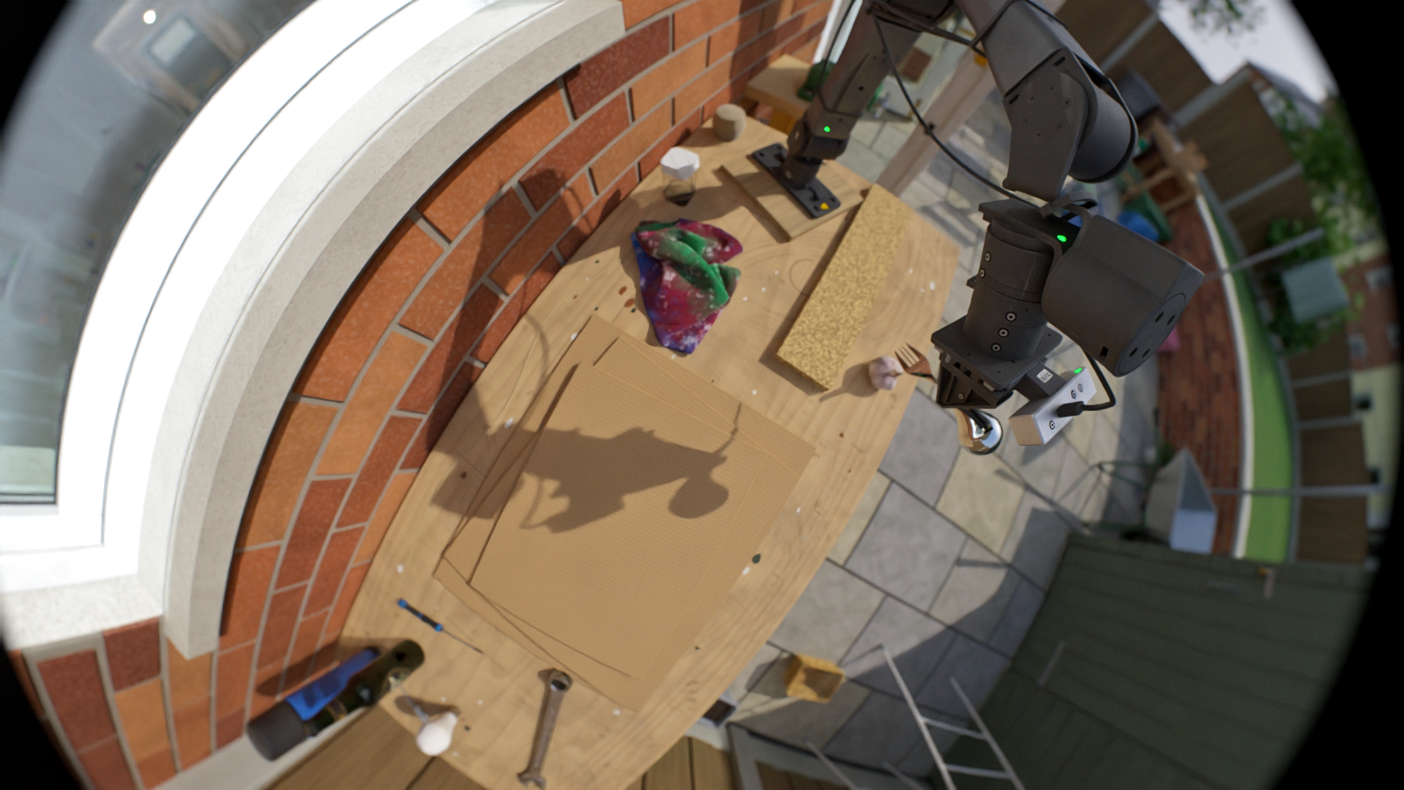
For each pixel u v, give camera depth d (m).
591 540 0.414
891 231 0.511
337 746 0.284
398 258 0.253
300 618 0.286
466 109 0.188
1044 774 0.475
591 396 0.449
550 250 0.475
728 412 0.461
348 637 0.379
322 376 0.231
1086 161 0.088
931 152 0.873
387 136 0.167
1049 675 0.815
